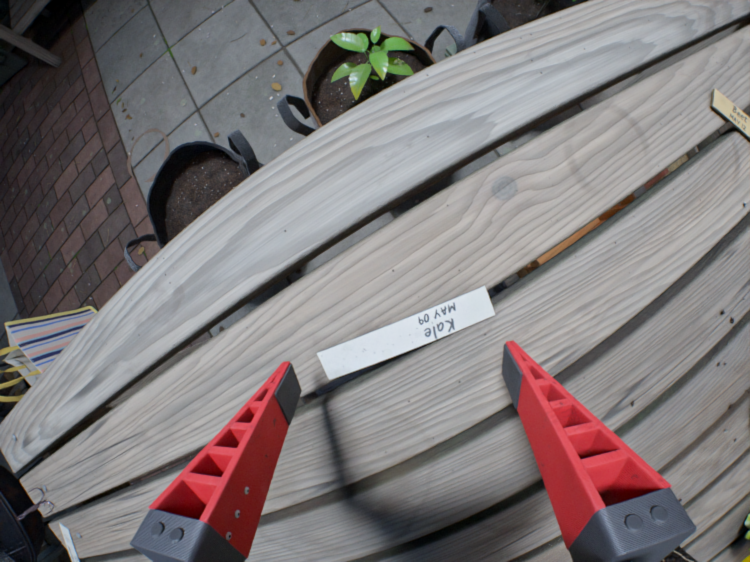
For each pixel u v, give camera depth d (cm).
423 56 57.4
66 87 98.9
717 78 13.7
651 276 15.3
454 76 15.2
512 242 15.8
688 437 15.8
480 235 15.8
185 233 16.8
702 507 16.1
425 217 15.9
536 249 15.7
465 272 16.0
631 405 16.0
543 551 17.2
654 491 5.4
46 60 90.7
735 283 14.8
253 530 8.1
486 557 17.4
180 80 95.4
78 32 96.3
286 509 19.2
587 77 14.6
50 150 101.6
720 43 13.3
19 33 72.7
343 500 17.6
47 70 98.8
